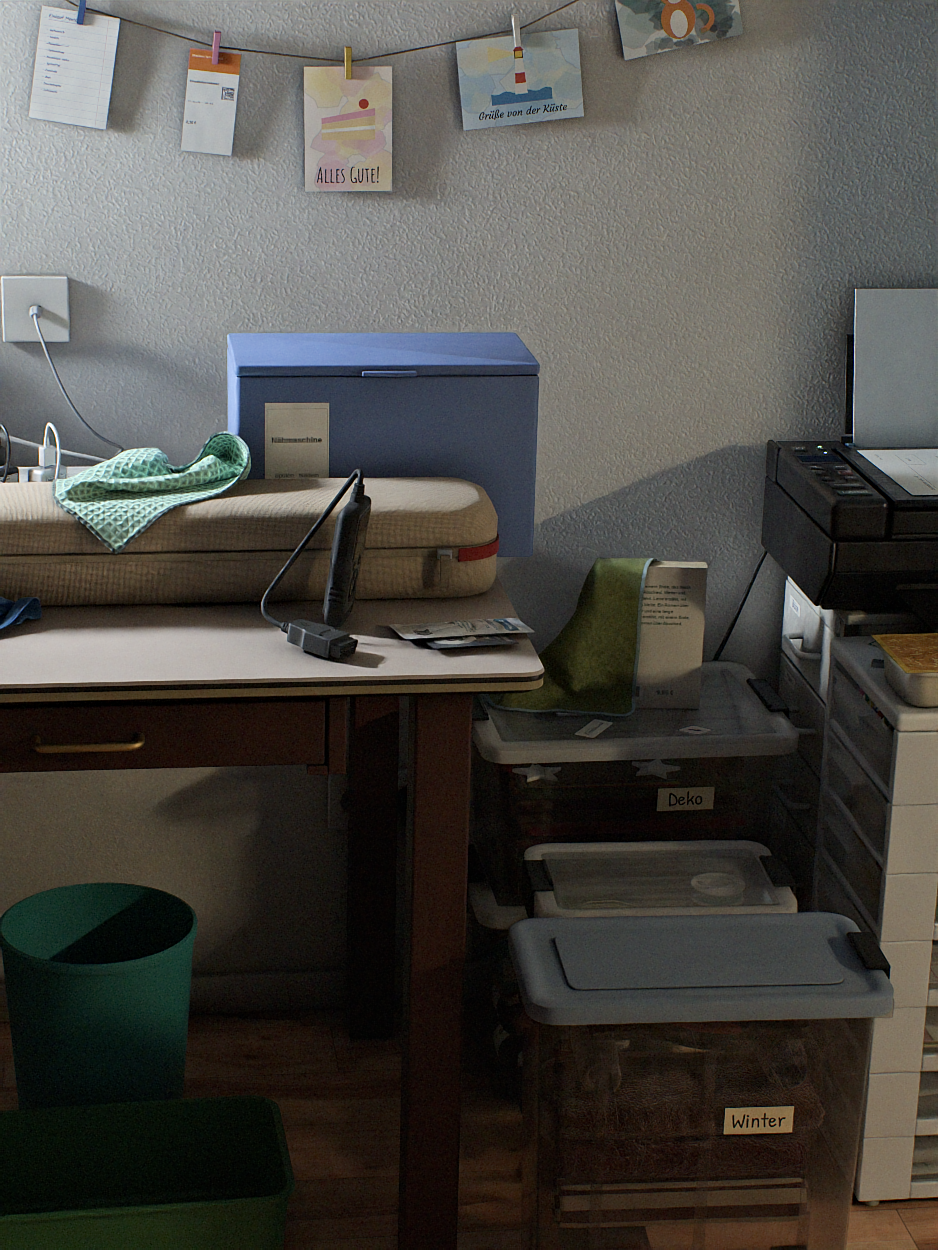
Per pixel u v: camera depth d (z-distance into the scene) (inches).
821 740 122.26
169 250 119.23
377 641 99.66
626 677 121.04
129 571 102.18
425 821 100.06
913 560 115.03
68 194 117.74
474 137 119.59
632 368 124.32
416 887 100.92
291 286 120.60
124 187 118.00
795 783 127.07
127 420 121.54
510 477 109.91
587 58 119.16
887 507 114.12
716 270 123.34
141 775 127.44
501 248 121.47
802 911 126.25
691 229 122.51
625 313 123.37
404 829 130.46
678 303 123.60
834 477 117.45
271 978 131.47
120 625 100.68
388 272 121.06
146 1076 116.28
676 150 121.17
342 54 117.48
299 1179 116.34
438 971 102.25
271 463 108.16
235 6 116.11
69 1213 104.36
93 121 116.58
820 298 124.55
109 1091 115.66
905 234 124.13
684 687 121.69
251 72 117.15
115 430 121.61
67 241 118.42
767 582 128.96
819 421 126.59
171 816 128.38
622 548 127.24
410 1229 105.90
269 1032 129.94
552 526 126.34
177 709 96.24
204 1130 113.92
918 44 121.21
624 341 123.82
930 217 124.03
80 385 120.68
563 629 120.52
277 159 118.60
